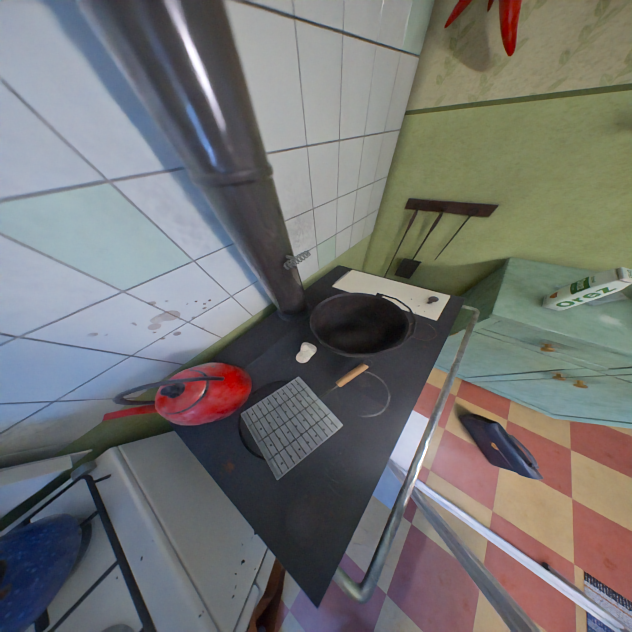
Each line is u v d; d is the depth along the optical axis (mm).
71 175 191
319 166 436
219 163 185
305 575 253
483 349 739
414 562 690
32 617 232
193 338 463
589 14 345
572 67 392
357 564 696
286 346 524
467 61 447
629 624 577
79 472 363
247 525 420
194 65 131
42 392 288
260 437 371
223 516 408
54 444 354
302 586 247
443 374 1179
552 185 543
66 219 206
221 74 141
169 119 156
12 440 296
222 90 147
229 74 144
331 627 613
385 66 407
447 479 839
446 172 640
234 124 165
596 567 653
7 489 303
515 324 548
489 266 838
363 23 318
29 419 297
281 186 390
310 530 281
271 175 223
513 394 925
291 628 617
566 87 413
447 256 902
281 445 359
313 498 305
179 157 190
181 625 250
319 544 271
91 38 159
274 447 357
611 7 333
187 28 119
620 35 347
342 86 359
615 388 564
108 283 269
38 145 169
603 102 406
